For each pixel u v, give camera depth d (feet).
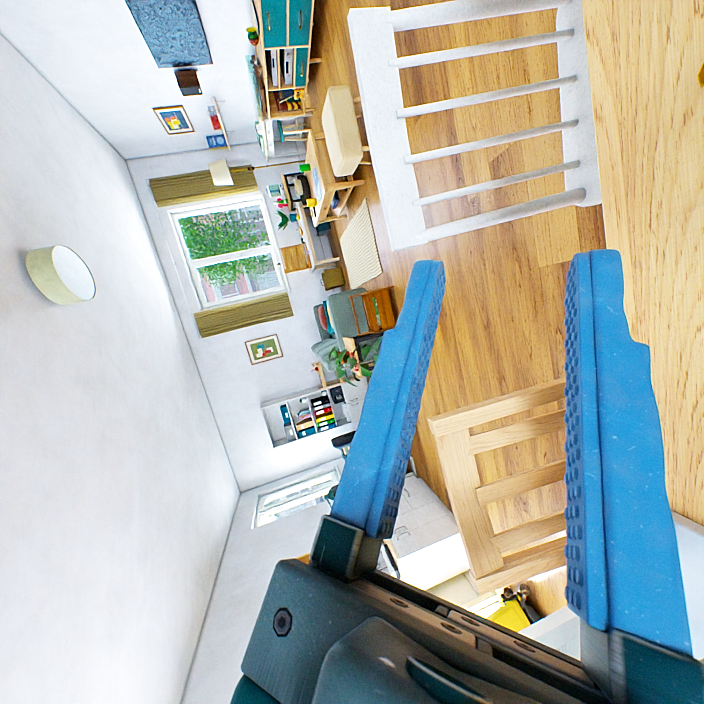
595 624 0.175
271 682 0.188
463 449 2.079
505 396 2.127
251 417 17.046
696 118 0.755
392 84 1.717
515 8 1.699
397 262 8.682
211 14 9.004
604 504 0.199
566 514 0.237
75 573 5.852
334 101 7.110
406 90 5.969
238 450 17.079
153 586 7.936
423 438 10.718
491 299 5.255
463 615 0.241
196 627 9.335
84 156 10.699
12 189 7.010
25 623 4.769
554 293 4.023
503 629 0.238
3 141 7.153
